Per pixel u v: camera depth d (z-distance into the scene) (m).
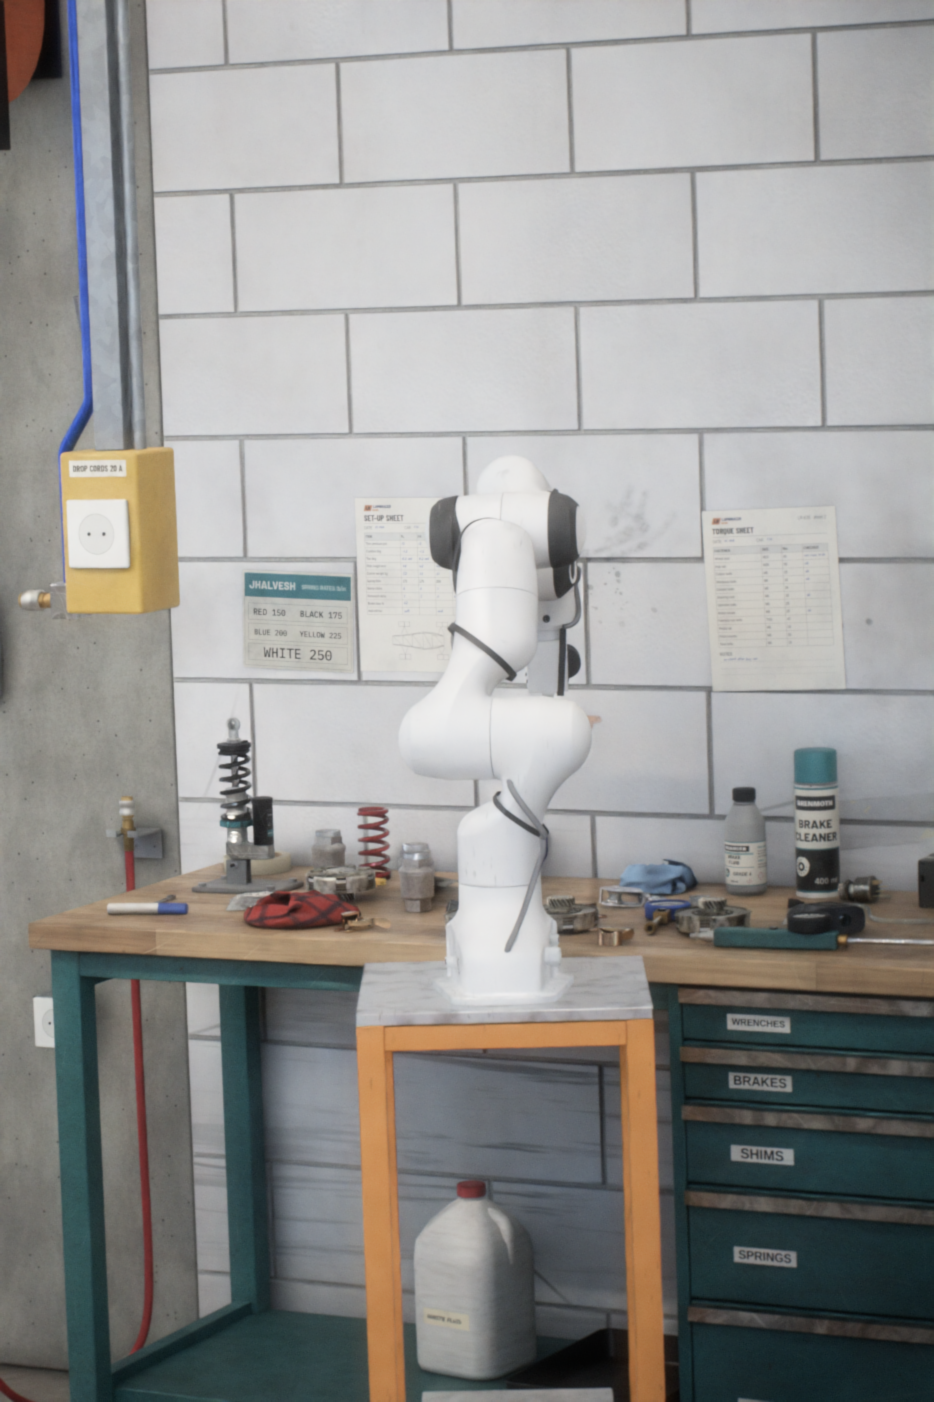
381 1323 5.474
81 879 7.054
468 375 6.606
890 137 6.232
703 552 6.449
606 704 6.547
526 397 6.562
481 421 6.603
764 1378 5.863
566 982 5.557
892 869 6.345
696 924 5.981
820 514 6.343
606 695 6.546
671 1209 6.579
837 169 6.277
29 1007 7.129
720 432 6.416
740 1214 5.856
